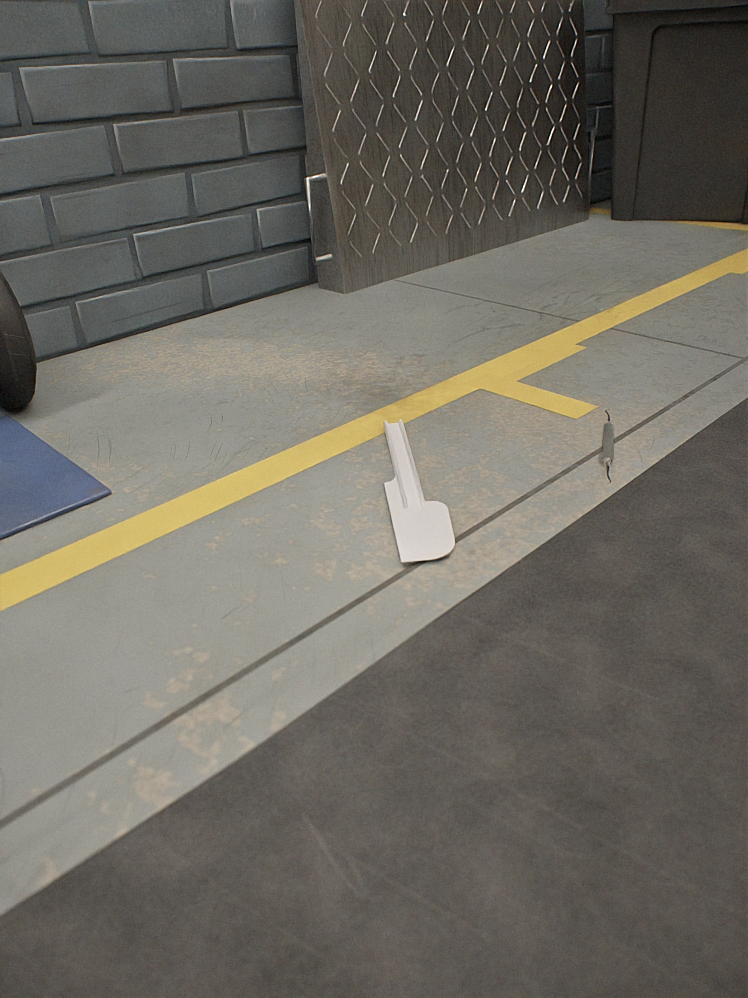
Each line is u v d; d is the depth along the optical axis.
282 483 0.767
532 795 0.431
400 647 0.543
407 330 1.157
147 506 0.740
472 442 0.825
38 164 1.023
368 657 0.543
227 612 0.594
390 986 0.347
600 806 0.423
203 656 0.552
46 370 1.083
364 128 1.288
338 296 1.332
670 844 0.401
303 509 0.722
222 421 0.903
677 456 0.763
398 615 0.581
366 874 0.395
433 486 0.747
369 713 0.490
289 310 1.275
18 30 0.956
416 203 1.403
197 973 0.356
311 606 0.596
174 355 1.110
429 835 0.413
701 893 0.377
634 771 0.442
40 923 0.380
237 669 0.539
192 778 0.459
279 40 1.202
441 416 0.886
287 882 0.393
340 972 0.353
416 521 0.678
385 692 0.505
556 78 1.590
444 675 0.516
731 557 0.614
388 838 0.412
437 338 1.119
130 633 0.578
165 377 1.036
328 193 1.271
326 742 0.471
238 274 1.296
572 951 0.356
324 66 1.210
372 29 1.256
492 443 0.820
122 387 1.012
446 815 0.423
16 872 0.411
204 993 0.348
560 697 0.494
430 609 0.585
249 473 0.787
